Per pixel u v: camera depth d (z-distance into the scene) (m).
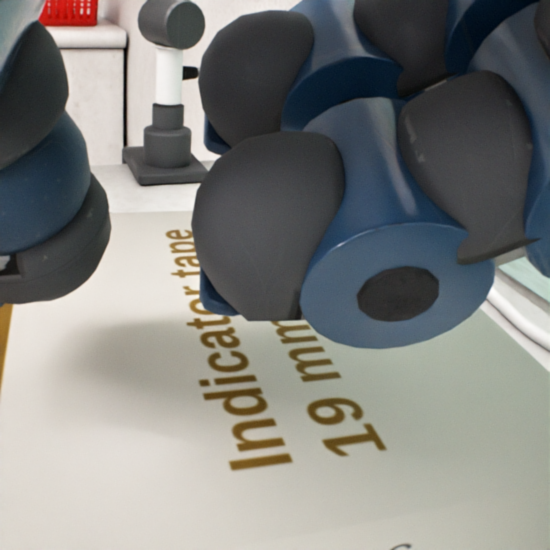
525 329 0.256
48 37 0.070
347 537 0.081
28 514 0.076
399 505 0.084
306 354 0.116
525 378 0.115
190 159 0.410
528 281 0.298
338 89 0.081
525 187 0.056
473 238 0.059
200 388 0.104
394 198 0.060
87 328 0.118
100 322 0.120
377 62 0.078
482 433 0.099
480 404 0.106
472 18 0.073
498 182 0.057
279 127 0.085
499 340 0.127
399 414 0.102
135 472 0.085
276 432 0.096
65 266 0.083
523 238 0.059
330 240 0.060
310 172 0.062
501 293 0.294
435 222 0.058
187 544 0.075
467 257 0.061
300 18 0.084
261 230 0.061
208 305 0.073
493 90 0.059
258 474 0.087
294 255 0.062
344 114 0.070
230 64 0.082
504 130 0.057
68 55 1.241
